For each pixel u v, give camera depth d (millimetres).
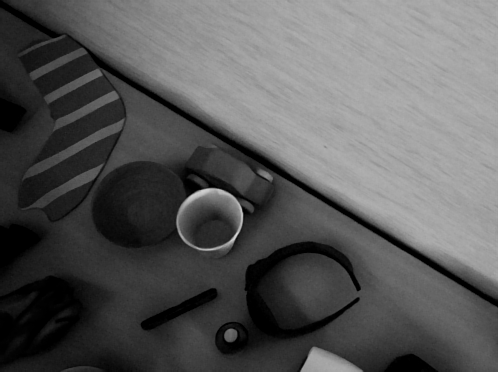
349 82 658
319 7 575
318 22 596
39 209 876
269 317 830
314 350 684
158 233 876
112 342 826
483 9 469
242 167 894
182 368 829
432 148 682
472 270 917
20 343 768
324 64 654
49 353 808
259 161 1006
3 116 888
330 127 770
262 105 821
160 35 806
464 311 930
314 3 574
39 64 957
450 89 575
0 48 960
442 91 584
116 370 814
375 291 918
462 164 677
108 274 859
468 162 667
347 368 682
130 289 857
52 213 874
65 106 938
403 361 824
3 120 891
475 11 475
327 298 901
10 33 973
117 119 946
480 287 957
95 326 830
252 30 673
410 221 885
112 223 868
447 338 910
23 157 901
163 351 833
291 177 990
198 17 712
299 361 860
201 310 863
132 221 886
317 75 681
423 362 808
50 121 929
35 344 775
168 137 953
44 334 774
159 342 837
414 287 931
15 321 784
